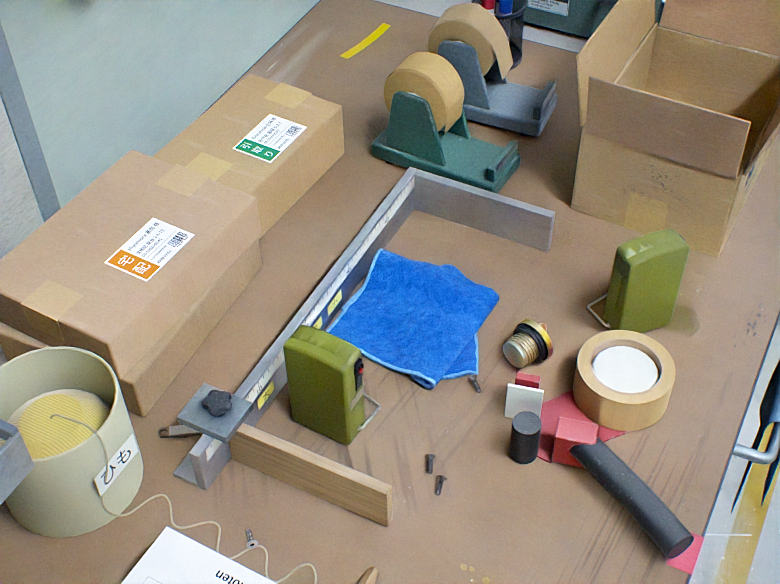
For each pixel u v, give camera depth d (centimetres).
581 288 128.5
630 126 124.2
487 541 104.5
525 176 143.4
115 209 121.6
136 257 115.9
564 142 148.4
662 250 113.9
